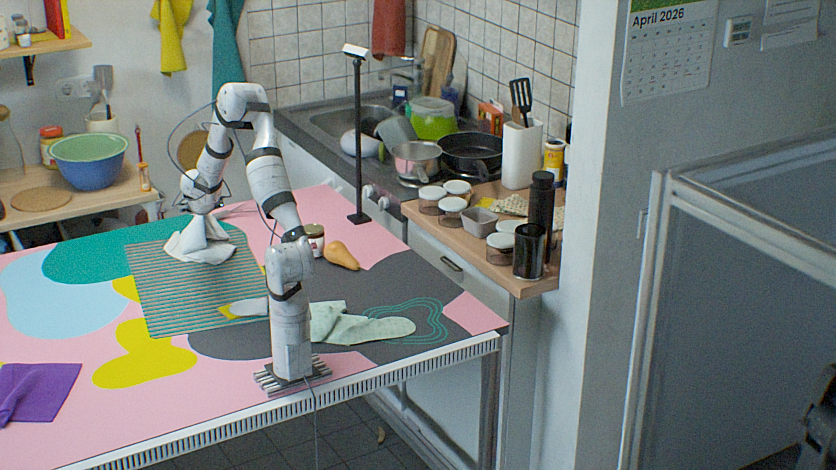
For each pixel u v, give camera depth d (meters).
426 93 4.161
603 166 2.640
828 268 1.441
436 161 3.445
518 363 3.060
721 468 2.118
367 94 4.249
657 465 1.997
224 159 2.656
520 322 2.998
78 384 2.533
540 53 3.582
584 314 2.839
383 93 4.263
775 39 2.783
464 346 2.709
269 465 3.586
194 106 3.917
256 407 2.464
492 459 2.996
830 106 3.014
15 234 3.439
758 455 2.172
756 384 2.067
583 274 2.804
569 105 3.509
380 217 3.496
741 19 2.668
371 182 3.487
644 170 2.722
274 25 3.957
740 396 2.054
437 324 2.799
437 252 3.237
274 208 2.452
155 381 2.548
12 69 3.531
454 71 4.045
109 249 3.162
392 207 3.396
